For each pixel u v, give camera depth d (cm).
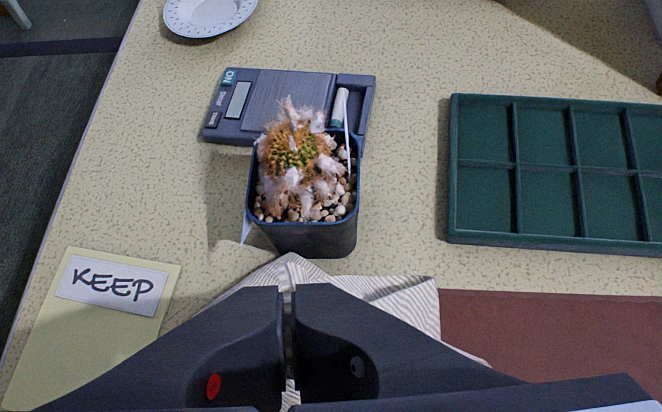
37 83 163.1
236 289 37.7
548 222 39.1
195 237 42.4
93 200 45.4
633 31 48.4
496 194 40.8
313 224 33.9
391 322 10.2
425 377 8.1
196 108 49.3
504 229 39.2
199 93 50.2
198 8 55.7
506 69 47.6
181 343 9.6
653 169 40.3
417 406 5.8
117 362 37.6
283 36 52.8
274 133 32.2
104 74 161.1
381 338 9.5
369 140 45.2
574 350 34.6
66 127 151.8
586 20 49.7
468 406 5.8
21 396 37.0
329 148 35.8
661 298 35.6
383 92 47.7
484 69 47.8
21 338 39.5
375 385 8.6
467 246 39.4
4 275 128.9
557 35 49.1
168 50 53.8
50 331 39.4
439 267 38.9
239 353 9.8
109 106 50.8
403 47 50.3
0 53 172.8
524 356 34.9
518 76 47.0
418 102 46.7
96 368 37.5
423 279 20.6
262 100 46.3
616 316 35.4
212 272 40.7
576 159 40.6
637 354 33.9
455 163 41.4
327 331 9.9
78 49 168.1
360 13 53.3
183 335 9.9
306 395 10.7
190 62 52.5
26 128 153.7
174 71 52.1
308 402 10.7
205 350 9.3
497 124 44.0
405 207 41.7
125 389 8.0
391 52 50.1
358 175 35.3
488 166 41.8
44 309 40.4
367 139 45.3
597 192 39.8
